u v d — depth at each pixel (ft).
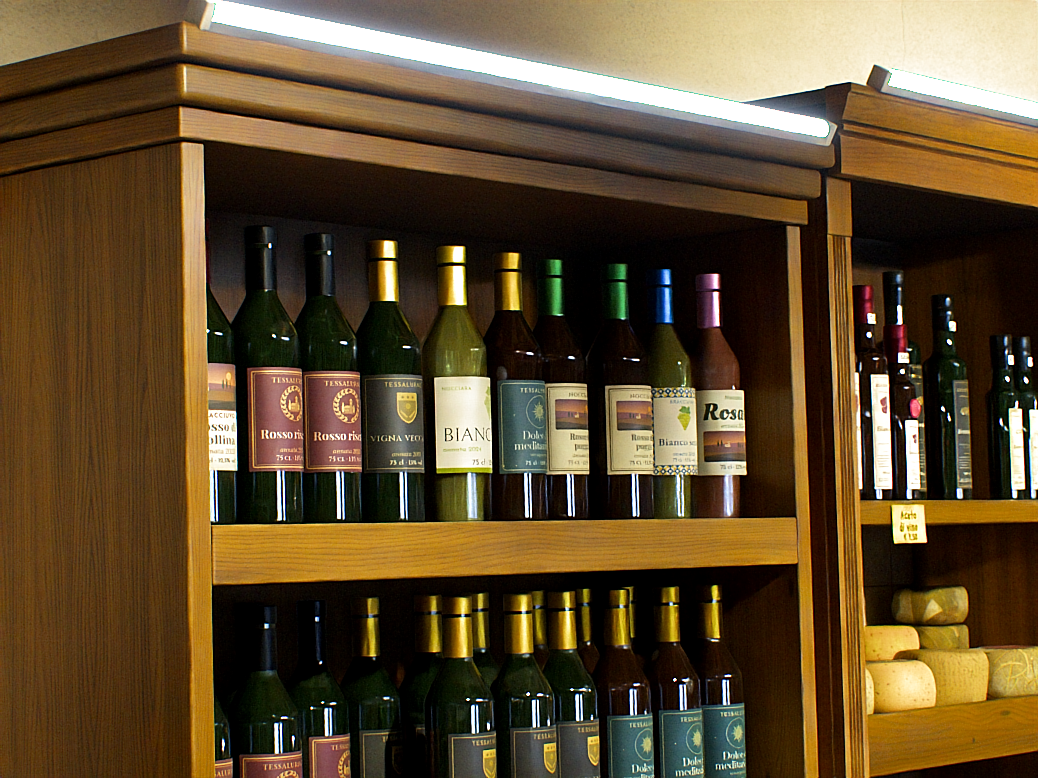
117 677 7.439
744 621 9.721
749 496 9.724
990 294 11.881
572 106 8.418
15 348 7.825
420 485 8.267
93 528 7.537
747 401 9.745
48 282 7.723
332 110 7.641
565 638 8.895
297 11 9.270
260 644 7.789
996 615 11.803
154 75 7.261
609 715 9.029
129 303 7.457
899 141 10.089
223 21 7.215
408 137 7.976
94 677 7.512
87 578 7.549
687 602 9.912
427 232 9.597
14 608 7.786
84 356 7.592
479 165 8.252
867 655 11.246
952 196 10.609
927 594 11.603
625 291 9.195
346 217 9.109
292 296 9.084
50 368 7.703
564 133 8.479
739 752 9.504
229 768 7.549
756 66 11.486
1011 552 11.760
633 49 10.795
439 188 8.445
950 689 10.784
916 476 10.519
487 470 8.456
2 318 7.875
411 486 8.228
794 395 9.610
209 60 7.225
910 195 10.544
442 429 8.409
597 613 10.221
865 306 10.405
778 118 9.286
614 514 9.055
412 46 7.796
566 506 8.861
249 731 7.703
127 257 7.470
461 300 8.516
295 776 7.751
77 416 7.606
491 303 9.909
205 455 7.313
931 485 10.835
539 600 9.391
